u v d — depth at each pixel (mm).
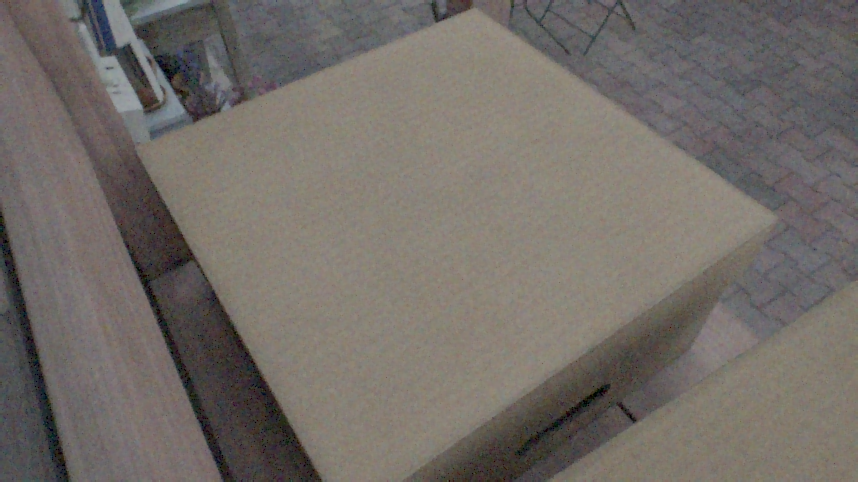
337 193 391
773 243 2516
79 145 372
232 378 489
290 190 394
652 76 3244
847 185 2705
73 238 206
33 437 154
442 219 374
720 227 362
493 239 363
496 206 380
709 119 3016
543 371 308
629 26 3546
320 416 297
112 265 260
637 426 289
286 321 332
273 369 315
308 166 408
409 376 309
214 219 381
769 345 313
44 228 204
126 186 480
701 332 499
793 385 298
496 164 403
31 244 200
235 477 439
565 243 359
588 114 431
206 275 354
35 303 185
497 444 327
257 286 348
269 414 468
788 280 2401
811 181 2727
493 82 458
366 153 414
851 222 2571
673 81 3211
